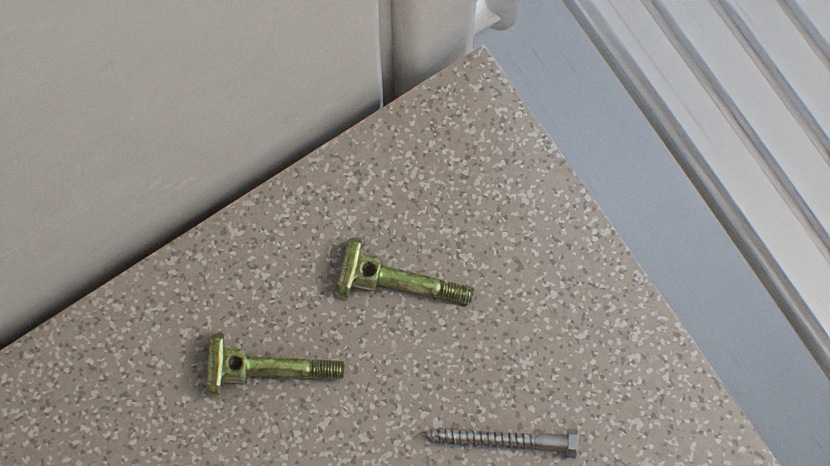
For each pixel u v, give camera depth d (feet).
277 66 2.700
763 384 5.166
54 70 2.231
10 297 2.876
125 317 2.965
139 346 2.952
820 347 3.453
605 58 3.794
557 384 2.932
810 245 3.465
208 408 2.923
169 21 2.315
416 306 2.968
